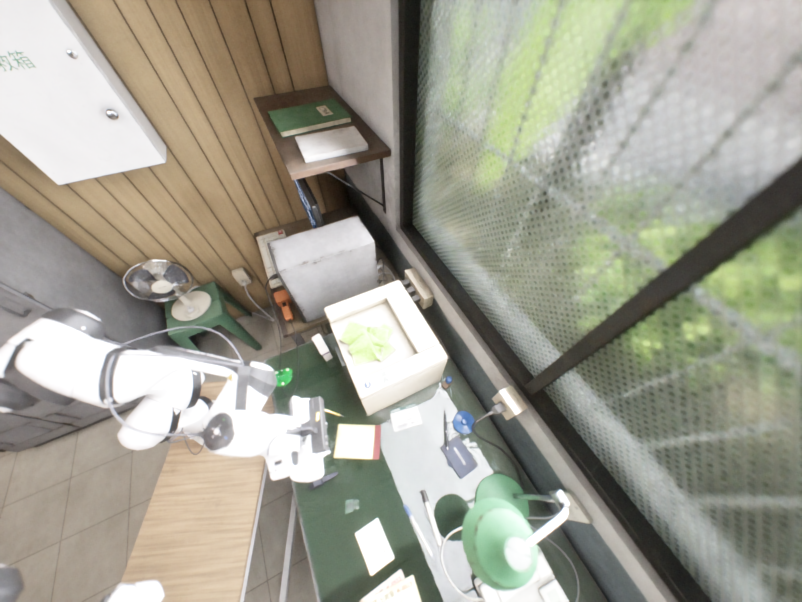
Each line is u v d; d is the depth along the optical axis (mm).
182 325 1533
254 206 1514
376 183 1165
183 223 1420
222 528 923
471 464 885
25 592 1254
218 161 1284
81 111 892
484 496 834
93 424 1661
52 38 770
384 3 640
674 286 346
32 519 1404
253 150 1312
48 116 870
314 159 860
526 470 889
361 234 1026
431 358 856
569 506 710
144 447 760
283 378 1047
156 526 926
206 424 571
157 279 1344
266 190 1478
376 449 915
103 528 1383
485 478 865
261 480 1007
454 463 887
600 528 644
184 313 1548
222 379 1818
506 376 797
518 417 804
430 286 1046
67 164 970
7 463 1545
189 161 1235
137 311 1490
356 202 1611
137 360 538
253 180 1412
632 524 582
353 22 813
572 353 545
